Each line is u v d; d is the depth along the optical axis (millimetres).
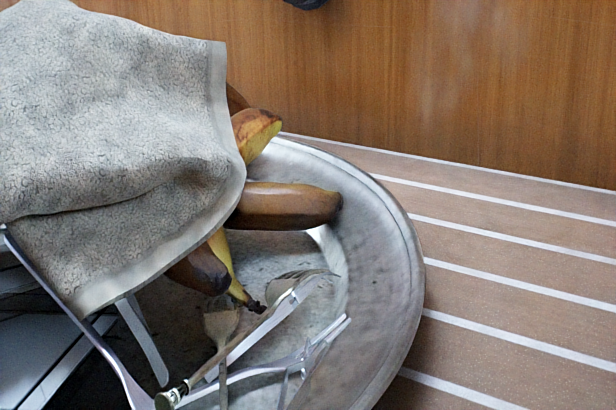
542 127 579
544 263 466
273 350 388
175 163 341
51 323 388
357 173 528
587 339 391
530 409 342
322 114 689
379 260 434
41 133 320
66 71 334
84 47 339
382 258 435
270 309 387
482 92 598
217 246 405
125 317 378
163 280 459
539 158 588
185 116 366
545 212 534
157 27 770
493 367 372
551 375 364
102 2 803
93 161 323
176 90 367
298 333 401
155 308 429
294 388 359
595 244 487
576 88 556
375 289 407
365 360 345
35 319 394
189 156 342
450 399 351
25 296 447
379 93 650
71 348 337
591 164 567
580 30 542
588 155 566
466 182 590
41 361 347
